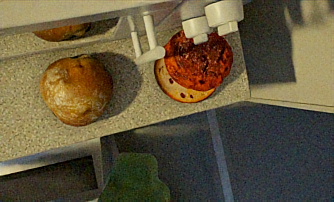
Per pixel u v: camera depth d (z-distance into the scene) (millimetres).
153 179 121
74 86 470
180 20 452
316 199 1677
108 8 283
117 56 541
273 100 842
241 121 1567
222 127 1548
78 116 484
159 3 296
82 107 478
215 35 543
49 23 283
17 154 517
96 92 483
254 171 1596
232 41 583
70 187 1168
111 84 509
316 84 671
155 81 557
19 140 517
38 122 521
